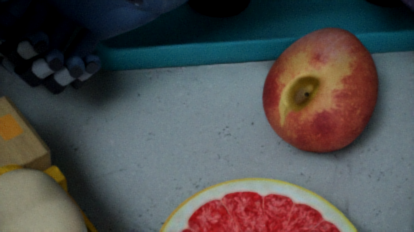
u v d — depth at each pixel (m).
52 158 0.563
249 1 0.650
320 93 0.531
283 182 0.502
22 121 0.486
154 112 0.591
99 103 0.592
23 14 0.511
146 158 0.568
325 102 0.529
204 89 0.606
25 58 0.490
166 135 0.580
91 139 0.574
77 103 0.591
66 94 0.595
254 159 0.573
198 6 0.640
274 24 0.642
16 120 0.486
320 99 0.530
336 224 0.488
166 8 0.503
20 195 0.429
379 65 0.630
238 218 0.486
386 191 0.565
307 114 0.534
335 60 0.535
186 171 0.564
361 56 0.541
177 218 0.483
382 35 0.619
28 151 0.475
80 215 0.438
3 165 0.468
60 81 0.504
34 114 0.583
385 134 0.593
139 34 0.627
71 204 0.436
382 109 0.606
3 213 0.426
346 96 0.530
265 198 0.495
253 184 0.500
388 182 0.570
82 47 0.535
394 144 0.589
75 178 0.555
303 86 0.543
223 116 0.593
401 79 0.624
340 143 0.540
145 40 0.624
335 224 0.488
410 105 0.610
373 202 0.560
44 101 0.590
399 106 0.609
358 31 0.643
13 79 0.599
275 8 0.652
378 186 0.567
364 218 0.552
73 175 0.556
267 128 0.589
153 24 0.633
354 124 0.535
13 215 0.423
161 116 0.589
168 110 0.593
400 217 0.554
